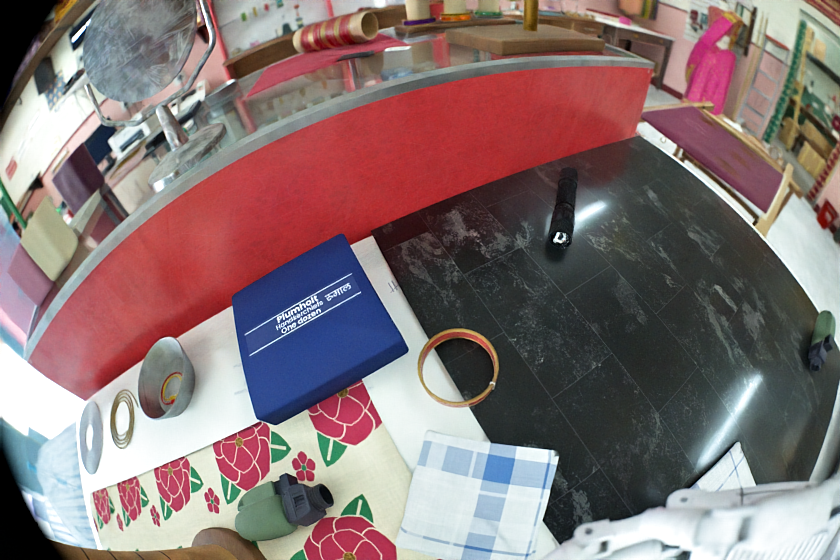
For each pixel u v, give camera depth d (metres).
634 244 0.300
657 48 2.439
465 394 0.222
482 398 0.212
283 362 0.215
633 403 0.204
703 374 0.207
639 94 0.396
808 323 0.207
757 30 1.064
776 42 0.935
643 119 0.827
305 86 1.797
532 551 0.145
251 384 0.203
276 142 0.218
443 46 1.891
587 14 1.852
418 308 0.269
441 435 0.199
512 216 0.331
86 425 0.158
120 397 0.202
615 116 0.413
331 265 0.272
